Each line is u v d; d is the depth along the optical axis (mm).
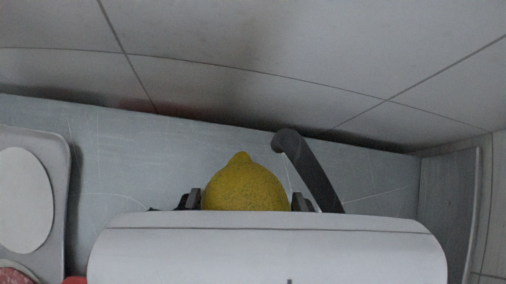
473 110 204
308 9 130
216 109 324
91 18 150
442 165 291
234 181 236
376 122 289
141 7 140
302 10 132
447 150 321
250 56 189
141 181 284
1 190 249
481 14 95
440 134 290
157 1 134
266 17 142
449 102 202
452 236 251
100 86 282
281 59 188
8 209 247
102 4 136
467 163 250
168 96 296
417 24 121
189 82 250
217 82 243
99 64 223
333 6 124
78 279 222
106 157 282
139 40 179
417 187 330
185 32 166
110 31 167
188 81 248
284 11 135
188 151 296
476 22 102
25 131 254
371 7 118
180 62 210
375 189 320
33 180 259
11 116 267
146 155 289
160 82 257
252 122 361
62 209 262
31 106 274
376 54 159
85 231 267
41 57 208
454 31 116
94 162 279
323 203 77
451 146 314
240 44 175
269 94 256
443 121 247
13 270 228
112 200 277
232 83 242
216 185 241
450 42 126
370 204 317
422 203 316
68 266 257
